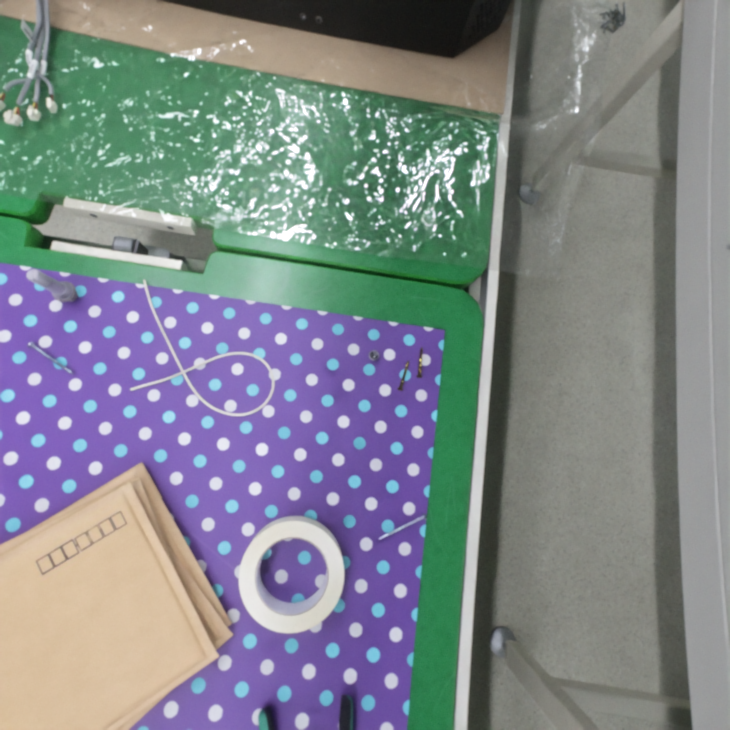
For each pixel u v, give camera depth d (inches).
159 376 19.71
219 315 20.44
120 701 16.09
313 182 22.10
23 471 18.57
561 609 49.22
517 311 55.43
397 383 20.49
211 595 17.81
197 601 17.47
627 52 64.02
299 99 22.92
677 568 51.04
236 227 21.34
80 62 22.31
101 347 19.76
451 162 22.92
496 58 24.17
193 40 22.92
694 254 27.23
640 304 56.91
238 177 21.84
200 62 22.86
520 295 55.86
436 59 23.87
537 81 62.07
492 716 46.74
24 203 20.75
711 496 23.77
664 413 54.40
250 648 17.99
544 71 62.46
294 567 18.67
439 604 18.87
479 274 21.90
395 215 22.11
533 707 47.21
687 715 39.49
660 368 55.47
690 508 24.90
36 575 16.61
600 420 53.61
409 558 19.09
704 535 23.89
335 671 18.07
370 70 23.43
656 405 54.52
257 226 21.43
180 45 22.81
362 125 22.92
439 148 23.02
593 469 52.42
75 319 19.90
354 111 23.04
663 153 61.39
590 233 58.28
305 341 20.52
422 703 18.14
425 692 18.22
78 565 16.77
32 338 19.60
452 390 20.66
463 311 21.43
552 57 62.98
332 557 17.76
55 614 16.42
